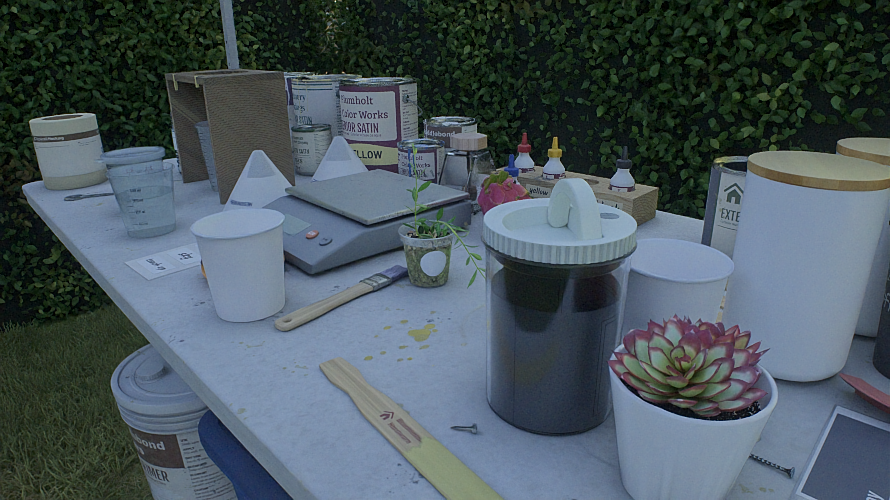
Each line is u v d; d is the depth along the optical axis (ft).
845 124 4.397
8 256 6.559
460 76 7.160
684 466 1.061
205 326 1.969
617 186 2.911
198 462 3.821
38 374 5.777
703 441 1.017
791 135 4.709
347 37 8.647
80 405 5.364
